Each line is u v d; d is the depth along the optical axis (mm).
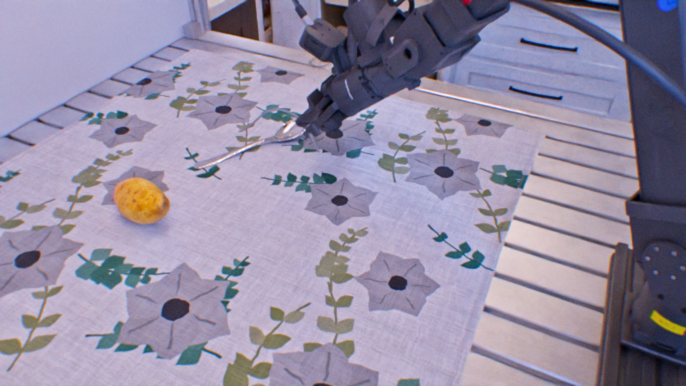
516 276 605
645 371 477
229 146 805
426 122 865
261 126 851
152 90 942
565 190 729
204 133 833
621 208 700
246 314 559
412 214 686
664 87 335
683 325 459
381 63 629
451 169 764
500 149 805
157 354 520
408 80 629
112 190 720
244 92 939
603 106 2317
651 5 376
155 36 1055
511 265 618
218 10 1312
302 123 759
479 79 2485
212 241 644
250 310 563
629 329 505
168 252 629
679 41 371
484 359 519
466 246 641
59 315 556
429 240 648
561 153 800
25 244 637
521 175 754
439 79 2380
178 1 1086
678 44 373
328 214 685
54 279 594
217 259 621
